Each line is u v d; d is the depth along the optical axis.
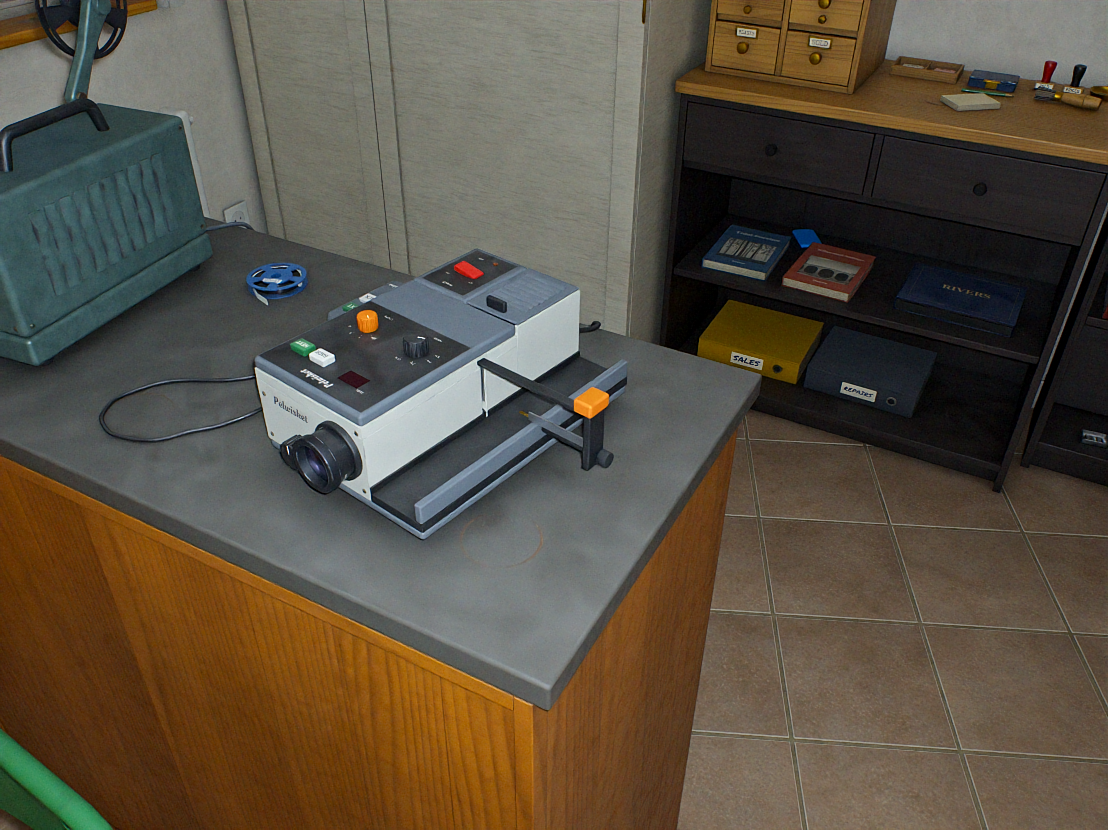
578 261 2.362
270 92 2.572
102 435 0.957
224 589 0.892
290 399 0.855
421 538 0.817
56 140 1.075
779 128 2.119
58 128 1.108
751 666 1.878
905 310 2.275
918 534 2.195
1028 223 1.967
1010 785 1.670
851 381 2.468
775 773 1.685
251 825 1.190
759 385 1.062
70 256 1.038
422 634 0.755
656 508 0.875
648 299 2.469
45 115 1.025
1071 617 1.992
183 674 1.046
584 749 0.906
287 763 1.032
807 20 2.059
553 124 2.197
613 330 2.410
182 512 0.864
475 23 2.161
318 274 1.245
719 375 1.058
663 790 1.362
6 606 1.215
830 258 2.447
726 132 2.183
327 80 2.455
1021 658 1.901
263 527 0.849
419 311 0.935
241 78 2.587
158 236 1.157
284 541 0.834
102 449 0.938
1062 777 1.684
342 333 0.899
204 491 0.888
